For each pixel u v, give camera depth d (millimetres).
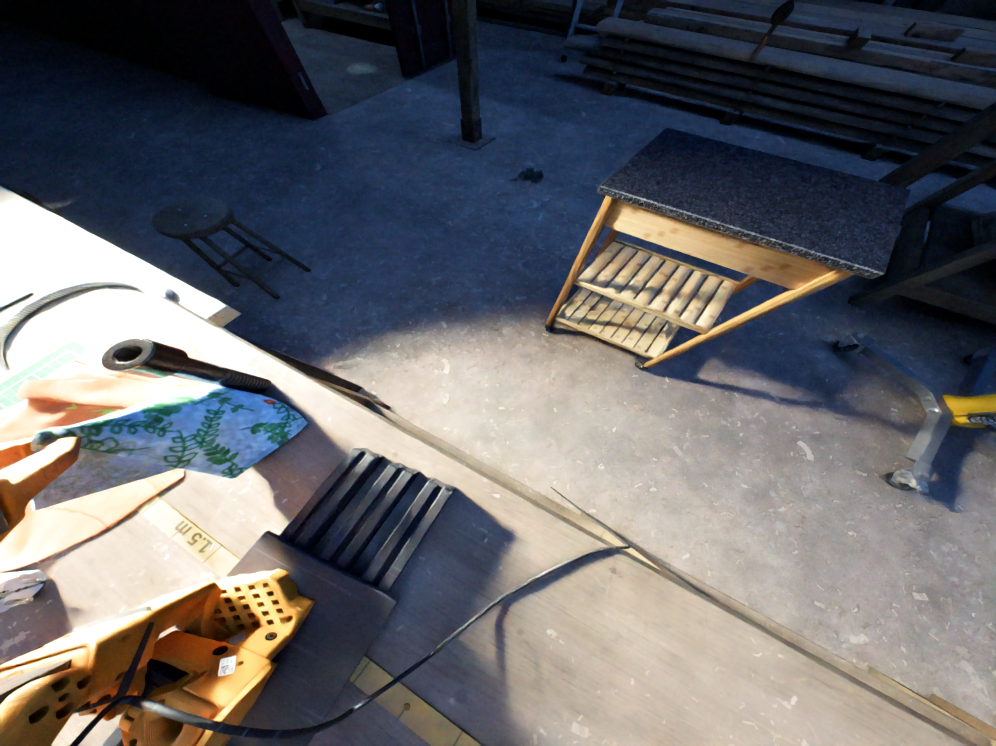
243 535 279
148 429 218
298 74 2022
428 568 268
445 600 258
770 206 588
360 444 319
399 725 223
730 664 241
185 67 2438
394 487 273
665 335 1237
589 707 229
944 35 2073
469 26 1557
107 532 279
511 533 282
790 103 2094
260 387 332
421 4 2345
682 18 2330
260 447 299
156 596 257
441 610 255
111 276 572
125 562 268
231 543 276
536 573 268
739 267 653
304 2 2929
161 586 260
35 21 2884
